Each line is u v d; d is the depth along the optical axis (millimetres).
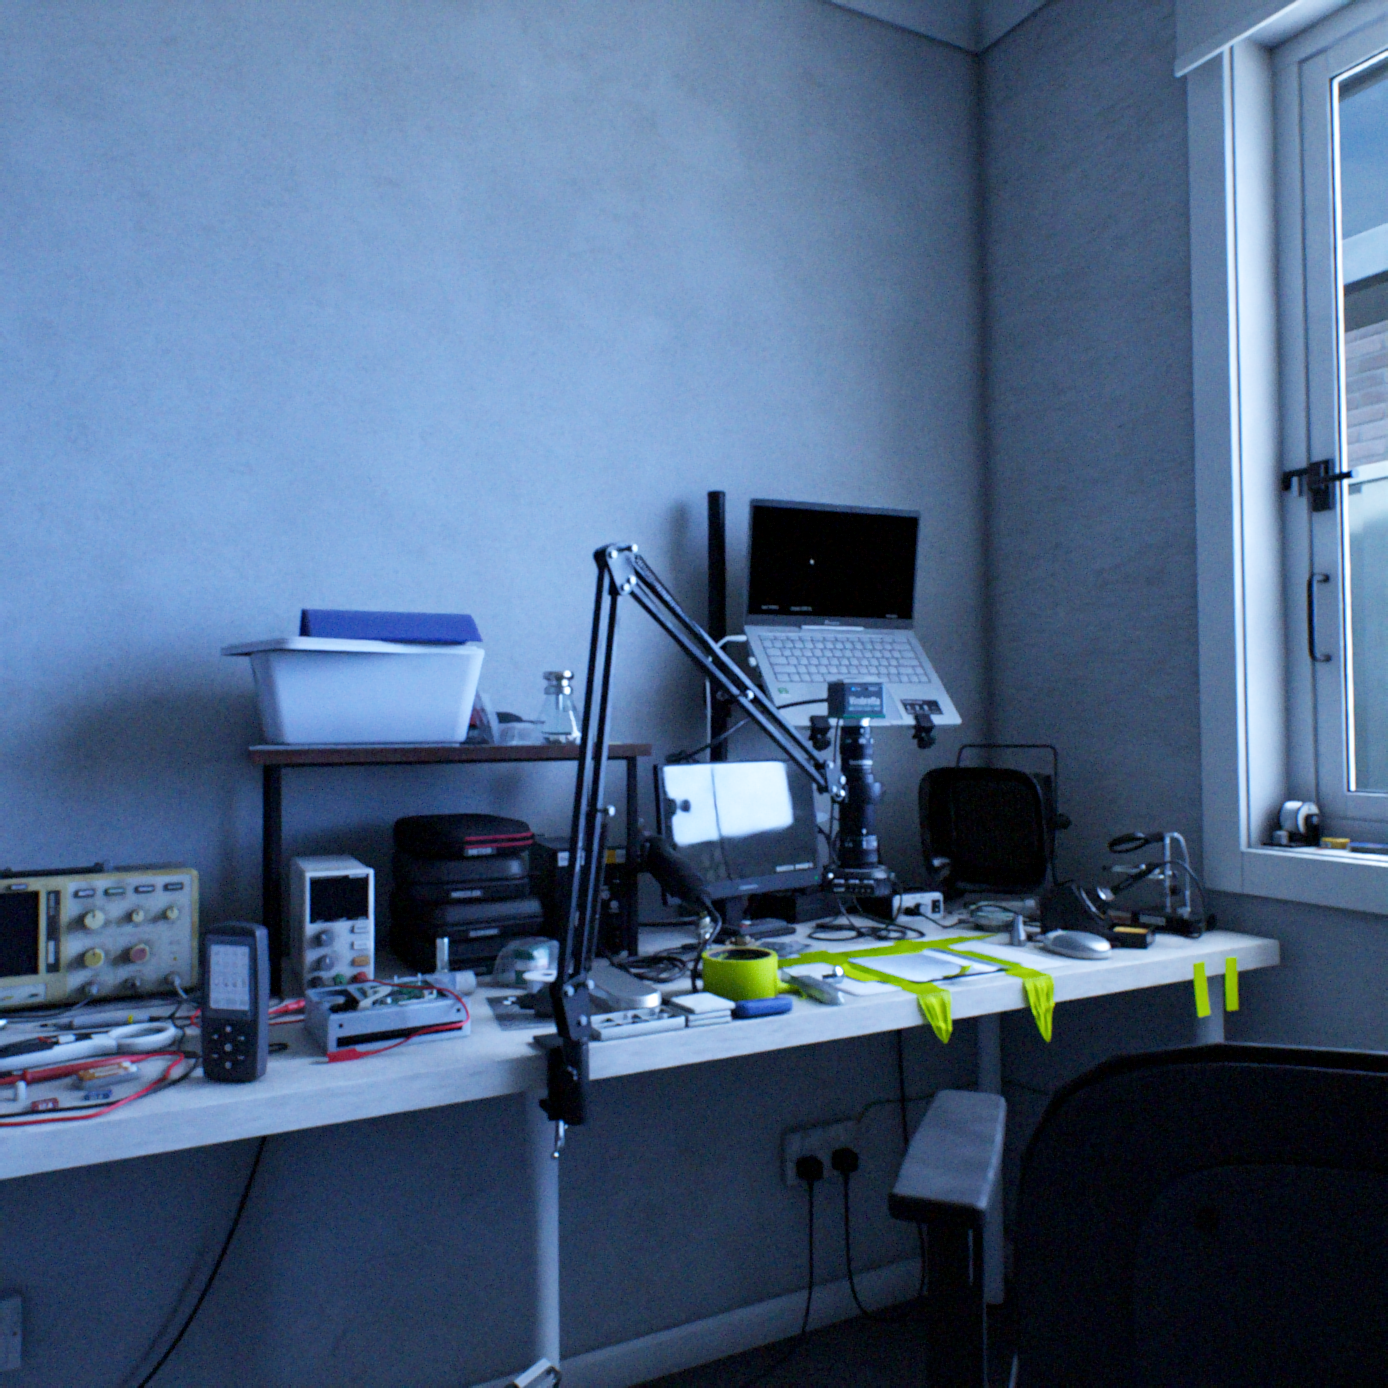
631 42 1869
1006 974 1402
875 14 2099
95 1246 1456
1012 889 1844
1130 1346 726
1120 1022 1905
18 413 1443
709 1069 1881
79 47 1487
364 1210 1615
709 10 1941
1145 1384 720
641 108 1874
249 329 1576
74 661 1464
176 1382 1495
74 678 1464
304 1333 1572
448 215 1715
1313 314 1711
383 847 1642
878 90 2108
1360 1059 683
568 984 1060
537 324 1777
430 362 1695
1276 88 1760
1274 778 1719
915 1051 2083
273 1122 972
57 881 1264
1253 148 1739
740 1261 1898
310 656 1379
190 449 1536
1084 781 1978
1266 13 1603
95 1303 1454
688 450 1897
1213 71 1736
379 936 1635
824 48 2052
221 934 1011
